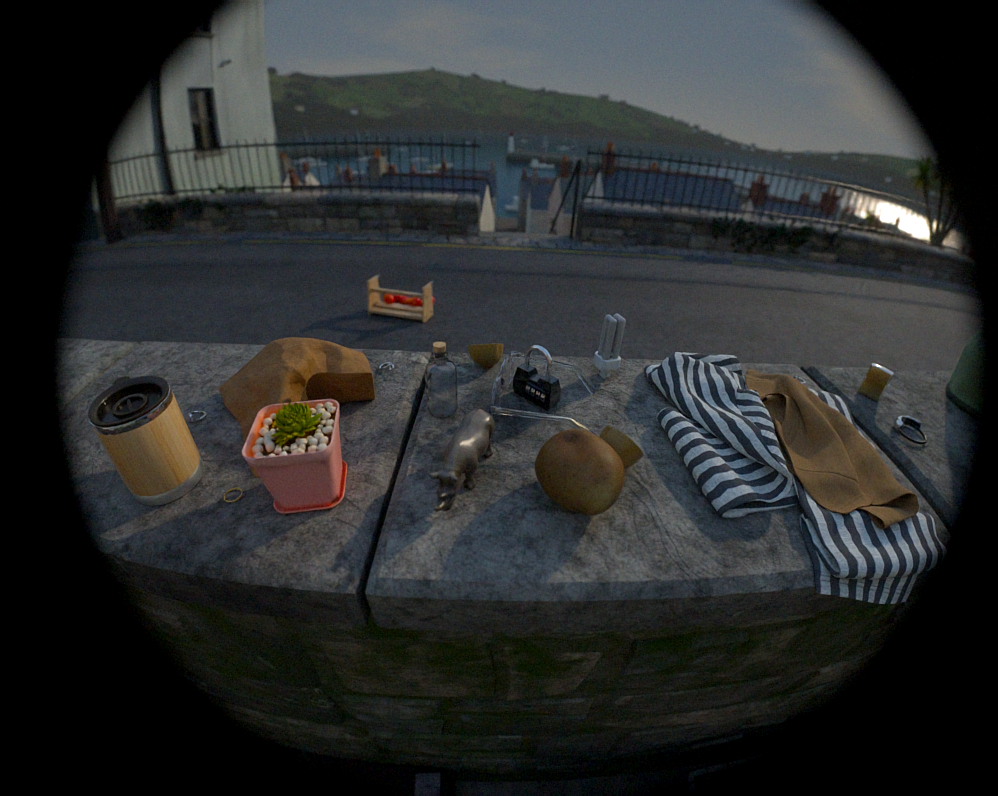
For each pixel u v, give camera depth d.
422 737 0.627
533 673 0.472
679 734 0.677
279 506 0.388
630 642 0.436
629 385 0.616
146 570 0.324
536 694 0.515
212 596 0.340
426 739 0.632
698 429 0.513
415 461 0.458
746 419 0.493
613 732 0.651
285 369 0.502
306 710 0.564
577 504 0.373
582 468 0.373
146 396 0.358
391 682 0.483
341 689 0.513
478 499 0.415
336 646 0.430
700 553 0.371
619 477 0.380
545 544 0.374
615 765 0.820
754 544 0.381
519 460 0.467
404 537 0.371
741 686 0.546
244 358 0.618
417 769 0.772
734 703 0.607
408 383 0.588
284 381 0.487
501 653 0.441
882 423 0.562
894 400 0.619
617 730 0.644
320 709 0.561
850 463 0.442
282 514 0.382
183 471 0.378
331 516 0.386
